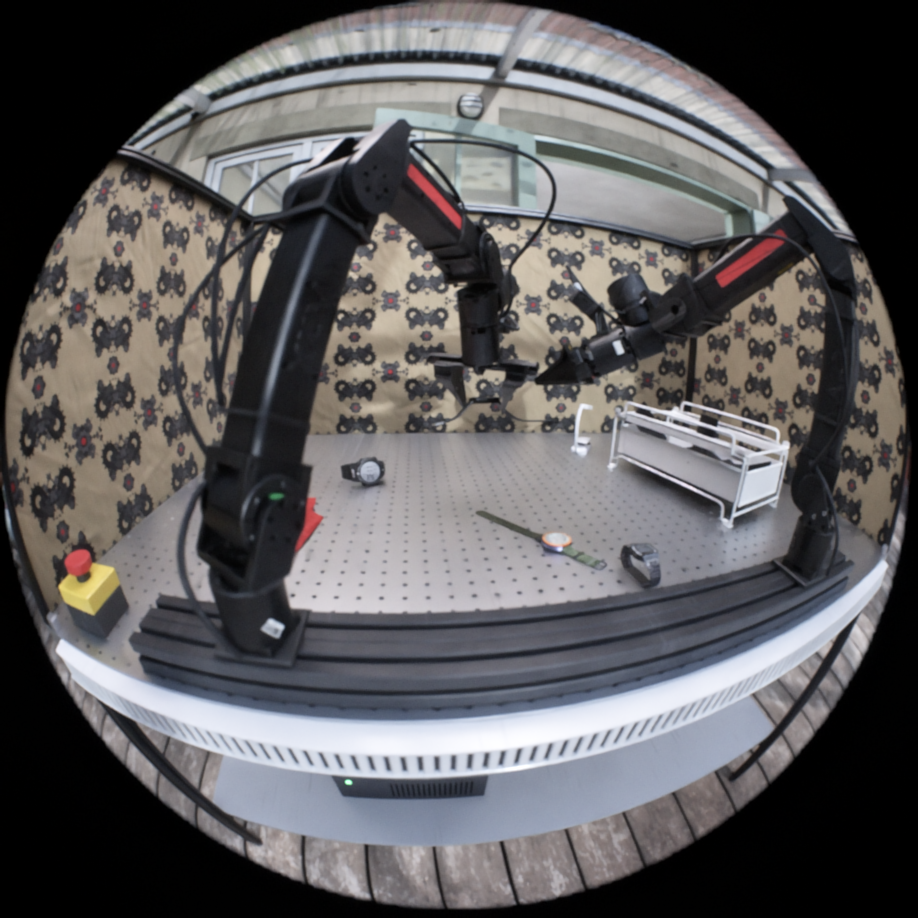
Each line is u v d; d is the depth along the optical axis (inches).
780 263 11.82
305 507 11.07
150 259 19.08
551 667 10.62
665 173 59.95
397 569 18.55
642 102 52.15
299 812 19.57
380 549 20.28
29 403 9.36
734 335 35.73
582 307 21.00
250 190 10.15
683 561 18.60
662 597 13.56
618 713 10.17
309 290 9.99
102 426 16.59
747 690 10.83
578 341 42.46
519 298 40.53
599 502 26.41
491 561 19.44
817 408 11.77
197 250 25.46
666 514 24.28
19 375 7.85
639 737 10.38
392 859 20.98
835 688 26.57
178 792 20.40
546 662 10.79
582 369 20.68
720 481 23.42
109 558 15.84
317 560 18.85
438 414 43.38
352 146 11.69
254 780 21.58
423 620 12.76
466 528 22.82
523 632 12.19
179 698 9.21
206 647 10.40
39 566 9.42
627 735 10.09
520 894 15.28
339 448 37.72
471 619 12.87
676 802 23.97
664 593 13.69
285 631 10.65
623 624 12.22
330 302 10.80
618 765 24.79
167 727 8.53
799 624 11.89
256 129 49.20
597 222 37.97
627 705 10.44
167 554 17.52
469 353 22.42
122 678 8.86
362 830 19.06
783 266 12.07
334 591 16.52
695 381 44.13
